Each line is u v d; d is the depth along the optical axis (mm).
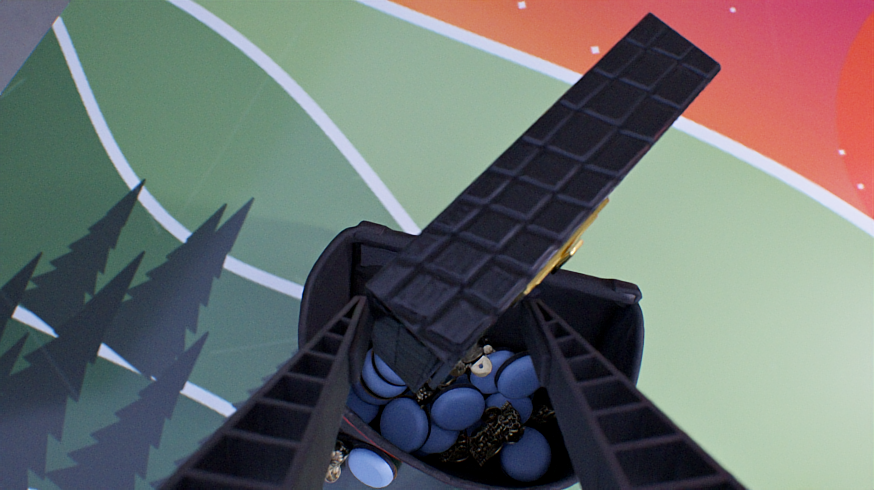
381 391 372
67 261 461
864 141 420
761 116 427
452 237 125
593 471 84
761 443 407
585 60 442
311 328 331
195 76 467
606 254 427
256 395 94
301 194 450
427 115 448
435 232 125
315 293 320
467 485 283
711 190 426
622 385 101
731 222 422
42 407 452
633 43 151
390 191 445
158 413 444
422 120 448
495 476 415
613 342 321
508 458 385
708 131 430
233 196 455
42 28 1122
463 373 375
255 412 92
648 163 431
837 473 401
